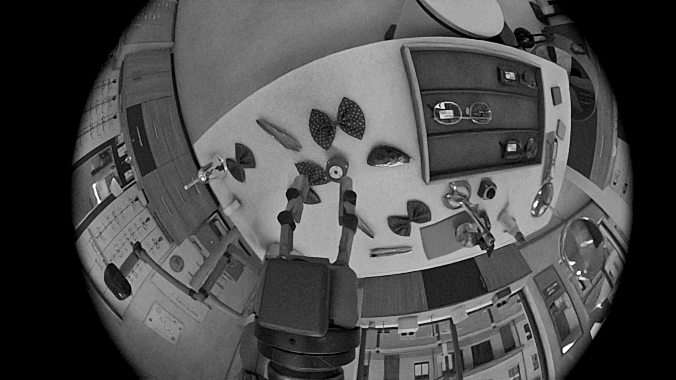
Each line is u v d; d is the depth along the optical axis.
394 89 0.229
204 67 0.783
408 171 0.301
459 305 1.134
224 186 0.375
